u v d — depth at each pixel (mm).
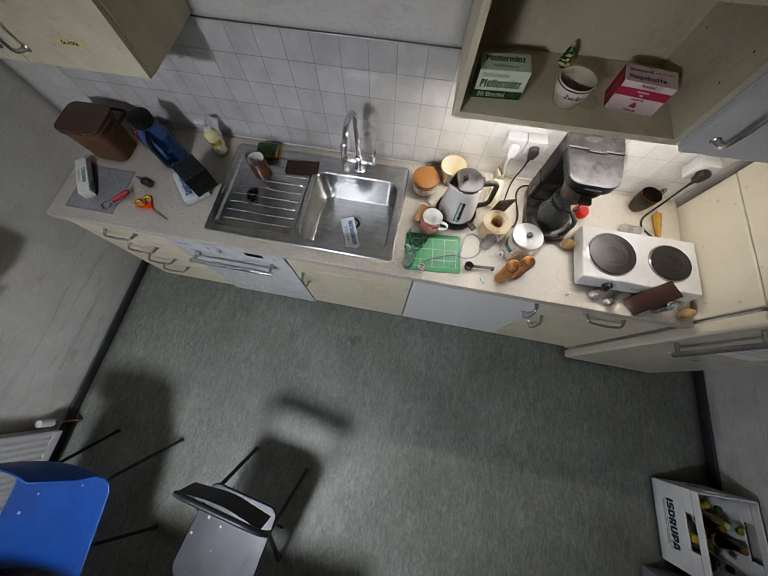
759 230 998
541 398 1906
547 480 1761
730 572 1441
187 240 1303
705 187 1228
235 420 1884
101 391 1949
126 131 1380
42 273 1596
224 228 1289
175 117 1419
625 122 778
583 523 1692
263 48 1027
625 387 1923
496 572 1625
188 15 956
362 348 2020
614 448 1811
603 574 1618
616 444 1818
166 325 2086
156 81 1245
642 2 733
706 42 718
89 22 744
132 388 1953
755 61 600
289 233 1285
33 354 1622
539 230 1122
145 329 2079
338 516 1714
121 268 2037
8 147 1380
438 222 1246
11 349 1524
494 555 1649
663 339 1270
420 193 1305
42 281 1602
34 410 1676
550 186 1182
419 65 980
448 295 1383
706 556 1429
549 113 791
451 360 1988
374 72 1031
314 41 973
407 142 1290
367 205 1509
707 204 1188
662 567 1625
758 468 1550
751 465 1580
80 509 1354
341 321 2082
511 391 1922
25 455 1588
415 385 1940
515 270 1072
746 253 1023
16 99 1379
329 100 1169
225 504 1127
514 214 1299
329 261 1236
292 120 1299
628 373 1950
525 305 1312
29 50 852
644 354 1516
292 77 1108
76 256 1745
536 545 1661
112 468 1806
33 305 1582
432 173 1277
